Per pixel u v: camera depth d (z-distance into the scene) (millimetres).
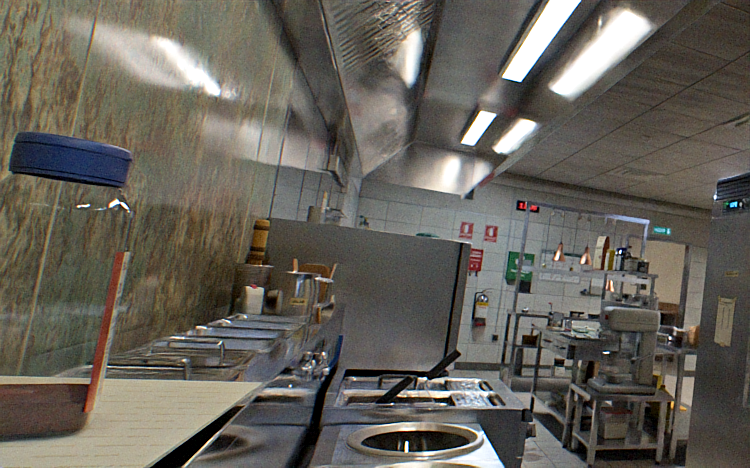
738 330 2638
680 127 5214
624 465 4437
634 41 2033
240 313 1605
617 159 6782
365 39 2367
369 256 2380
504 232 8342
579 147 6382
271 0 1787
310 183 3169
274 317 1597
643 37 1820
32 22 714
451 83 3828
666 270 12253
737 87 4087
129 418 522
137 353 903
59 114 798
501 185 8352
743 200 2714
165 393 621
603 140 5966
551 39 2865
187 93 1240
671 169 7024
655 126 5265
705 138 5491
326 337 1663
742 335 2604
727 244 2831
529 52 3052
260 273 1720
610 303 5987
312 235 2292
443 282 2506
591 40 2549
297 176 2732
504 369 7106
